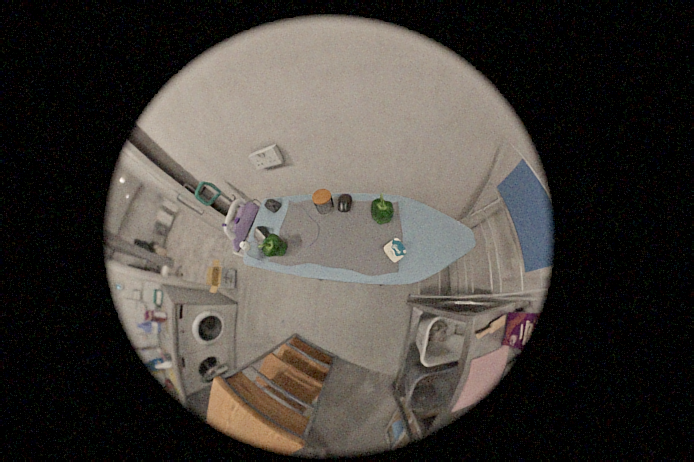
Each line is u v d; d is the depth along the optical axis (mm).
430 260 377
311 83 204
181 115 170
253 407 187
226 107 230
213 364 774
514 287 245
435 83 119
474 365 145
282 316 1204
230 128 319
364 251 442
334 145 426
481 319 225
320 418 568
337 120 324
